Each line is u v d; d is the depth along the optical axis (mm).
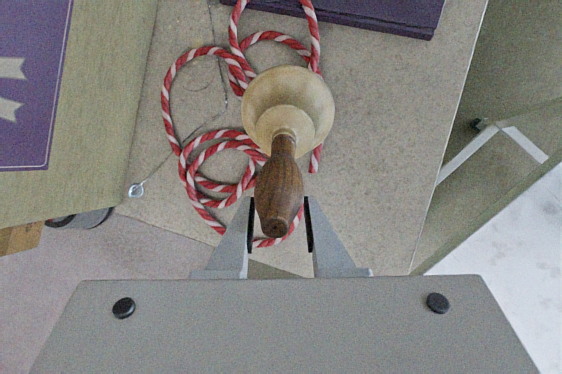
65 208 367
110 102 392
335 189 381
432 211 1185
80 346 79
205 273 119
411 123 355
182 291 92
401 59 354
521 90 1090
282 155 175
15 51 274
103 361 76
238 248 133
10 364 1806
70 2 310
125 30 385
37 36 289
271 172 154
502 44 1097
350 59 368
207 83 416
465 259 479
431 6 325
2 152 285
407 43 352
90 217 1475
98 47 355
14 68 277
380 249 371
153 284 94
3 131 281
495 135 1118
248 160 407
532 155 918
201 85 418
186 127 427
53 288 1685
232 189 402
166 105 423
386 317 85
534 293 457
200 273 119
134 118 440
